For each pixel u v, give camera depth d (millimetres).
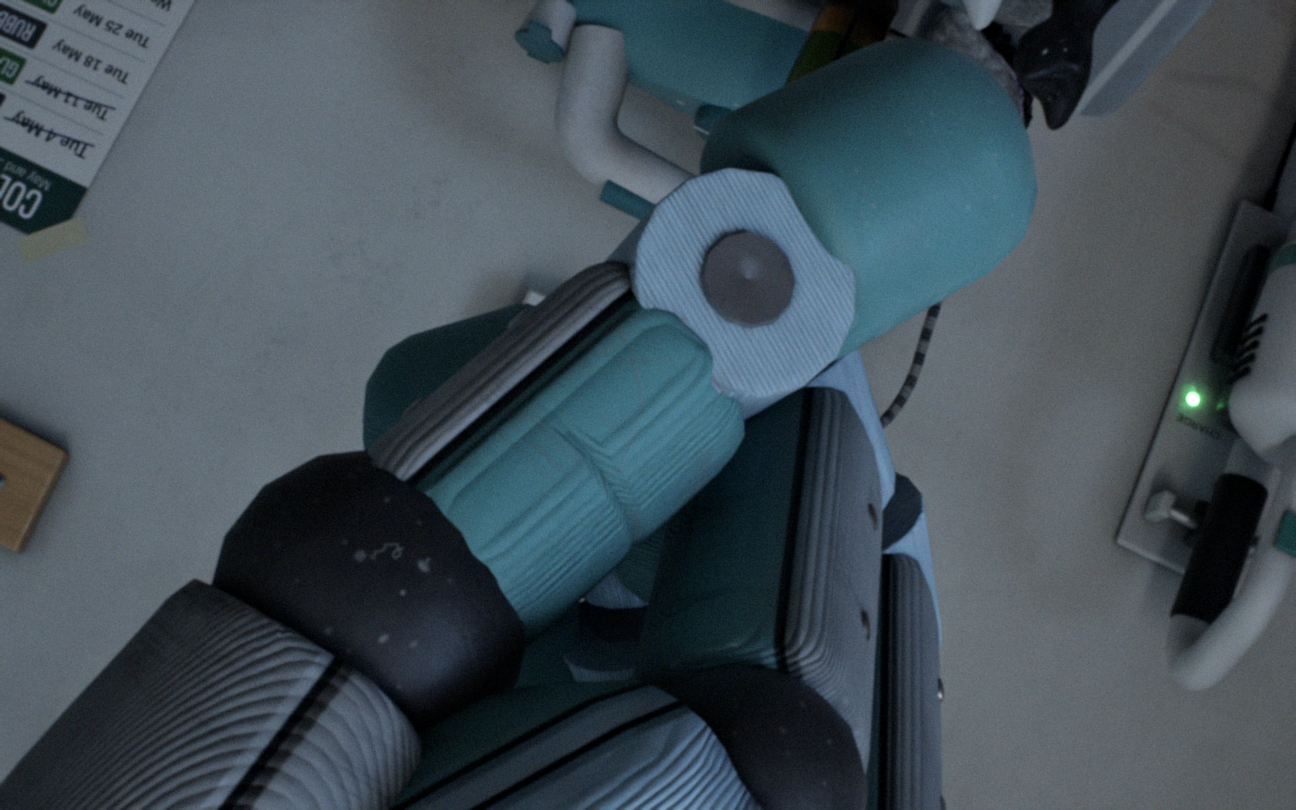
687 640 123
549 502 120
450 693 116
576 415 122
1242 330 1142
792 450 140
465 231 1140
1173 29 843
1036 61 714
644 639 130
